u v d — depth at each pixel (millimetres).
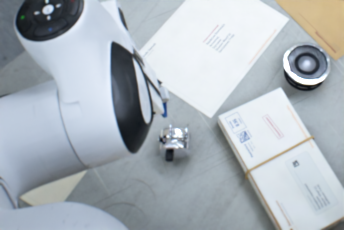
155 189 1146
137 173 1156
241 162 1164
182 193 1147
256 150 1166
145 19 1300
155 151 1177
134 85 755
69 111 732
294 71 1240
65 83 734
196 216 1131
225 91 1243
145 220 1120
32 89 762
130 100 744
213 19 1312
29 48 746
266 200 1126
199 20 1308
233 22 1313
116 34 806
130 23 1293
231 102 1235
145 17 1302
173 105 1221
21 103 746
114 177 1149
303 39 1313
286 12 1339
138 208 1128
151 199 1137
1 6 2177
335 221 1125
